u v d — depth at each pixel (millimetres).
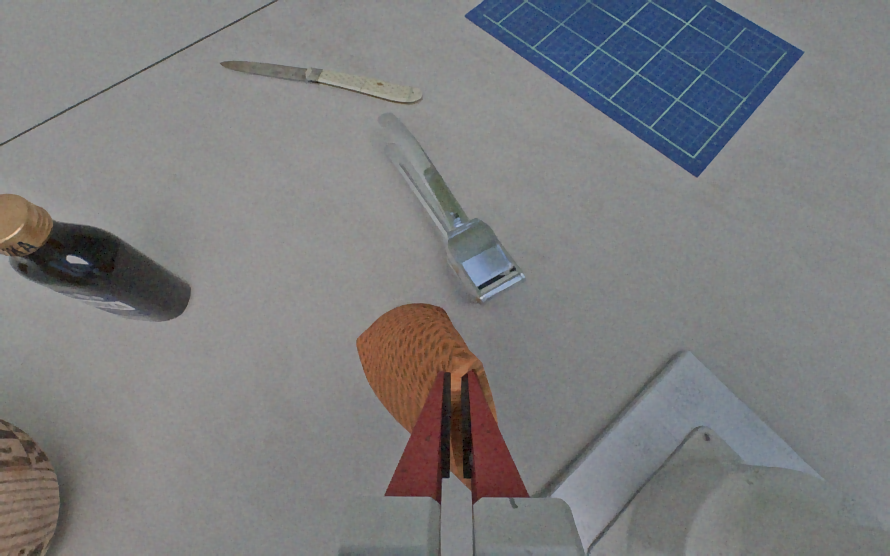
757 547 214
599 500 303
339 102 440
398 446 326
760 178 419
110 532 303
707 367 338
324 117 433
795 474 242
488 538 62
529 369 349
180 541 302
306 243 384
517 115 439
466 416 111
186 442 324
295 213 394
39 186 398
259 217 392
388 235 388
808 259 389
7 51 366
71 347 347
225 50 461
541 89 452
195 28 453
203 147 417
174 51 456
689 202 407
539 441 330
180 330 354
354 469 320
